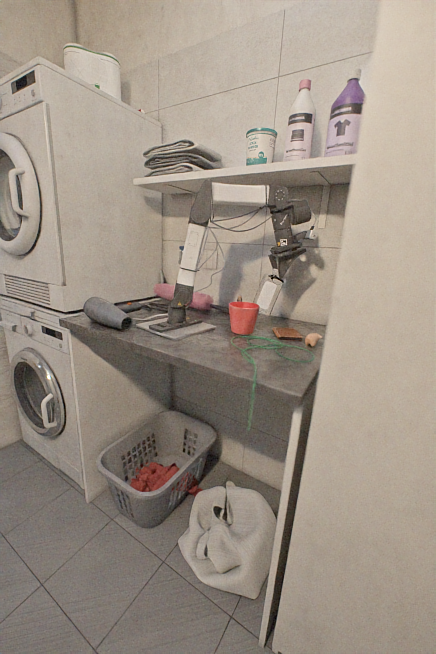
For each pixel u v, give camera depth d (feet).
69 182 3.345
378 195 1.472
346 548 2.012
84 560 3.485
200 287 4.634
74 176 3.381
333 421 1.866
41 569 3.363
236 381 2.138
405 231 1.442
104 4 4.496
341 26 2.925
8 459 5.002
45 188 3.254
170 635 2.848
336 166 2.572
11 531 3.780
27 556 3.492
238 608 3.095
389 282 1.528
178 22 3.894
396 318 1.546
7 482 4.535
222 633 2.883
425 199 1.372
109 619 2.946
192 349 2.600
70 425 4.184
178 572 3.413
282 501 2.264
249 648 2.782
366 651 2.104
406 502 1.722
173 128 4.275
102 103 3.495
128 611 3.020
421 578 1.768
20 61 4.369
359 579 2.008
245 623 2.971
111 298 4.180
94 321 3.328
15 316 4.387
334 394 1.824
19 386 4.723
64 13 4.741
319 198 3.394
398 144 1.383
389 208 1.458
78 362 3.646
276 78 3.365
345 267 1.631
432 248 1.398
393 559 1.841
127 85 4.566
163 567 3.457
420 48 1.266
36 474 4.720
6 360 5.016
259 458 4.725
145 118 4.077
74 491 4.440
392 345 1.585
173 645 2.777
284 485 2.220
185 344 2.720
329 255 3.470
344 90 2.616
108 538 3.763
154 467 4.858
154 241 4.694
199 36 3.777
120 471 4.412
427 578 1.748
